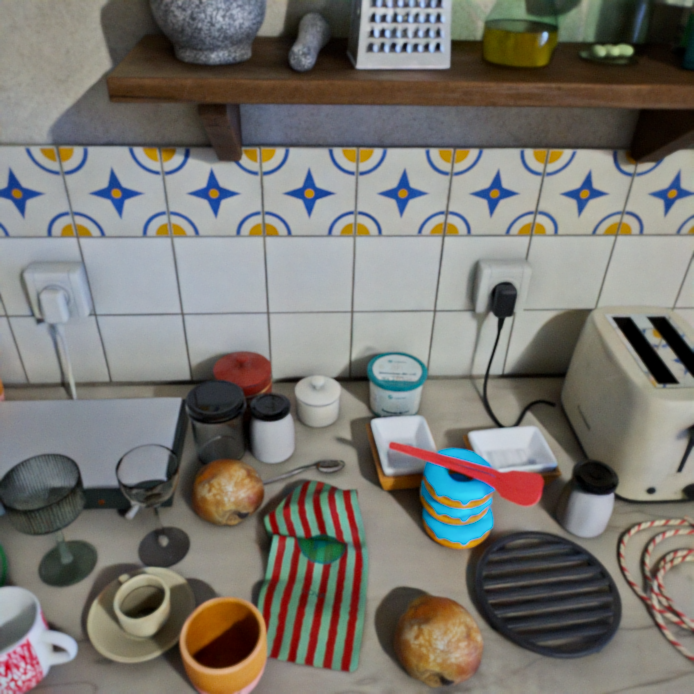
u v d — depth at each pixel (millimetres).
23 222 985
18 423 1008
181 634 703
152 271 1047
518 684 757
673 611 831
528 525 943
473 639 749
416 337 1157
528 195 1015
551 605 821
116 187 963
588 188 1014
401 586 856
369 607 831
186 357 1149
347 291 1093
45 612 812
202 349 1141
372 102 708
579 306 1141
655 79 737
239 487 915
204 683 685
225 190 977
